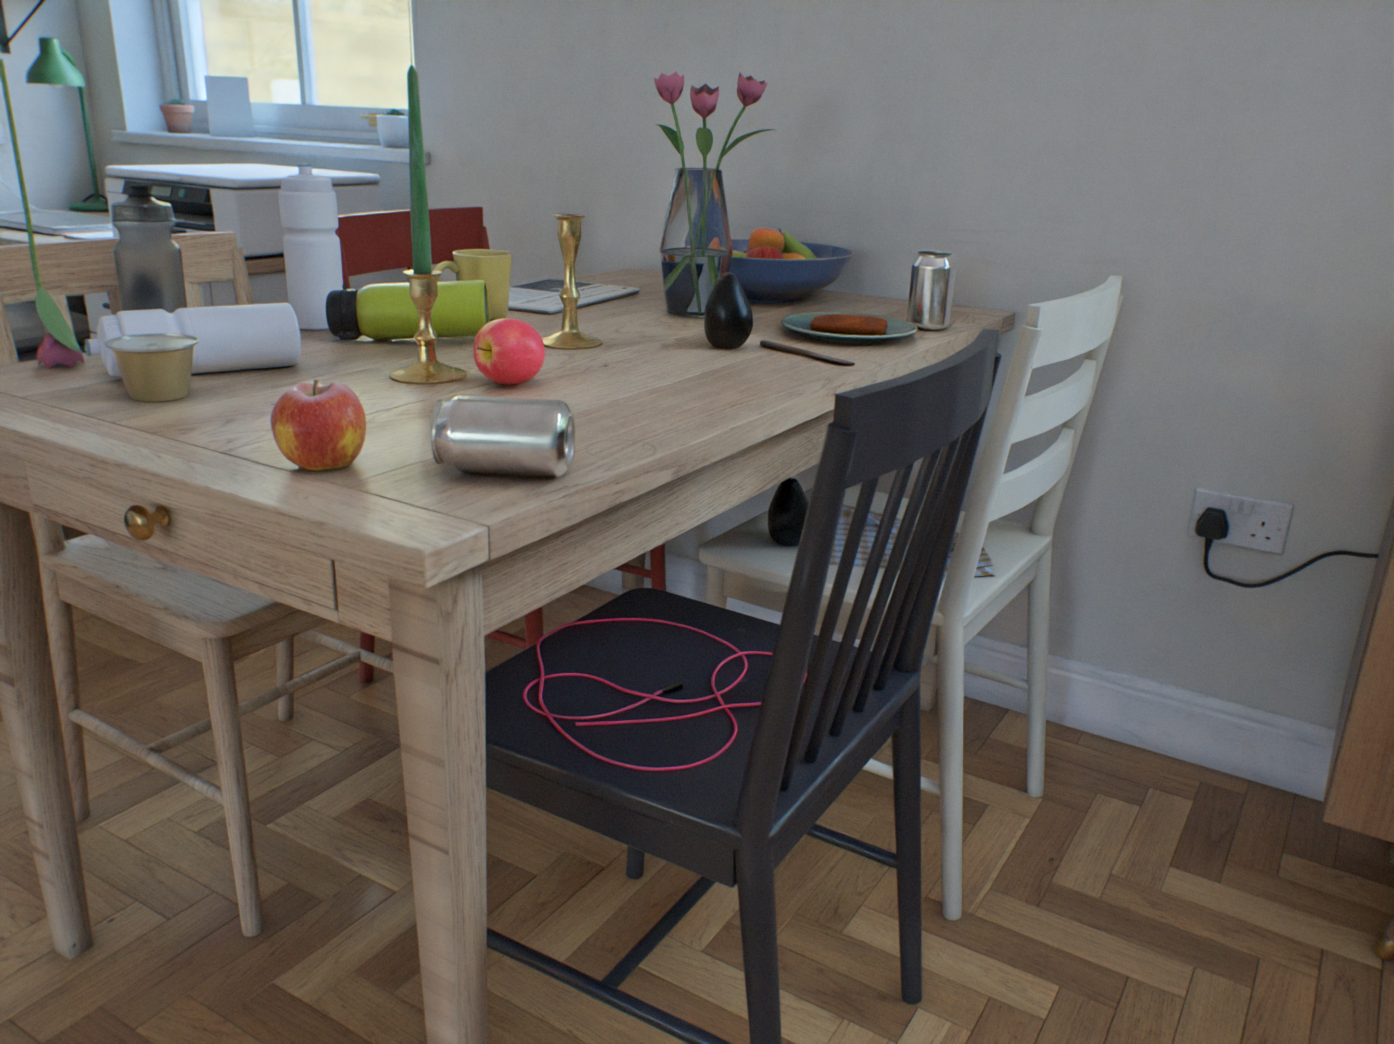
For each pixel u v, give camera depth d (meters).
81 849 1.668
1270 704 1.909
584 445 1.072
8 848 1.666
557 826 1.755
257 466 0.977
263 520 0.892
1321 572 1.811
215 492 0.916
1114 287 1.493
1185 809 1.857
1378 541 1.757
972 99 1.897
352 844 1.697
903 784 1.337
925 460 1.018
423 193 1.251
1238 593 1.887
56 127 3.101
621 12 2.204
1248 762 1.943
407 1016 1.382
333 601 0.968
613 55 2.239
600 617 1.406
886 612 1.153
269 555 0.998
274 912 1.550
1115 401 1.907
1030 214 1.898
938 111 1.932
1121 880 1.677
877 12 1.942
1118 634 2.015
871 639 1.102
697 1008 1.408
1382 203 1.636
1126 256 1.836
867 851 1.402
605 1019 1.387
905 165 1.988
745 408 1.229
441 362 1.399
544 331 1.619
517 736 1.133
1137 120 1.774
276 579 1.002
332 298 1.475
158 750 1.574
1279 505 1.810
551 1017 1.387
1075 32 1.787
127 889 1.587
